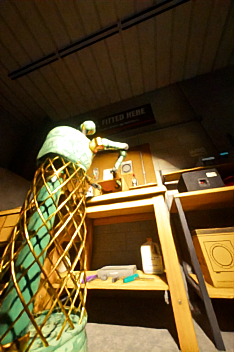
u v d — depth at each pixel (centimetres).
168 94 272.2
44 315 59.7
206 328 73.4
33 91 287.5
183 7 195.7
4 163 303.5
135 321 84.2
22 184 221.4
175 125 220.8
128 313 94.8
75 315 58.2
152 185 156.2
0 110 316.7
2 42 218.5
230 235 87.5
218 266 81.1
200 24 211.8
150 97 285.6
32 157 270.0
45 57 231.6
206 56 248.6
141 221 156.0
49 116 342.8
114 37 219.9
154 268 102.6
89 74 264.8
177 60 251.8
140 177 185.4
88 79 271.5
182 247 131.4
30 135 359.1
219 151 173.4
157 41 226.9
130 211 146.1
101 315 94.2
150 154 201.5
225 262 81.2
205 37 224.7
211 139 186.4
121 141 239.3
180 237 136.3
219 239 87.8
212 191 91.7
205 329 72.6
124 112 284.0
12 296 42.0
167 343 63.9
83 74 264.2
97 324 83.3
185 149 190.4
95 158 232.7
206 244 88.2
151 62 252.5
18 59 238.7
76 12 194.1
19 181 217.3
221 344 58.6
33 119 348.2
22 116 338.9
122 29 206.0
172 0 184.1
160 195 97.6
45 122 330.7
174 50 238.6
